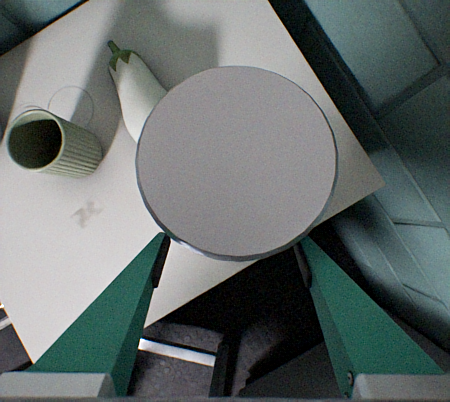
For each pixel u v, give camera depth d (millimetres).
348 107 621
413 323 1040
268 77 132
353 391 81
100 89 529
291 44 514
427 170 497
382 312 102
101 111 527
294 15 614
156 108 131
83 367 85
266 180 125
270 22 517
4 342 833
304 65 511
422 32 366
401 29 387
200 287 506
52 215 524
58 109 532
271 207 123
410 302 945
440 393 75
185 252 509
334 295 110
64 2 539
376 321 99
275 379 1185
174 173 126
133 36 530
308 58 662
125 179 520
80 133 451
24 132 435
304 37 627
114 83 528
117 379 88
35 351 516
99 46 532
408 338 93
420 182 534
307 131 128
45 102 534
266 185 125
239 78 133
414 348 89
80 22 536
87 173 500
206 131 129
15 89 538
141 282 119
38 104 534
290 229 121
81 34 535
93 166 496
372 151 632
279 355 1330
